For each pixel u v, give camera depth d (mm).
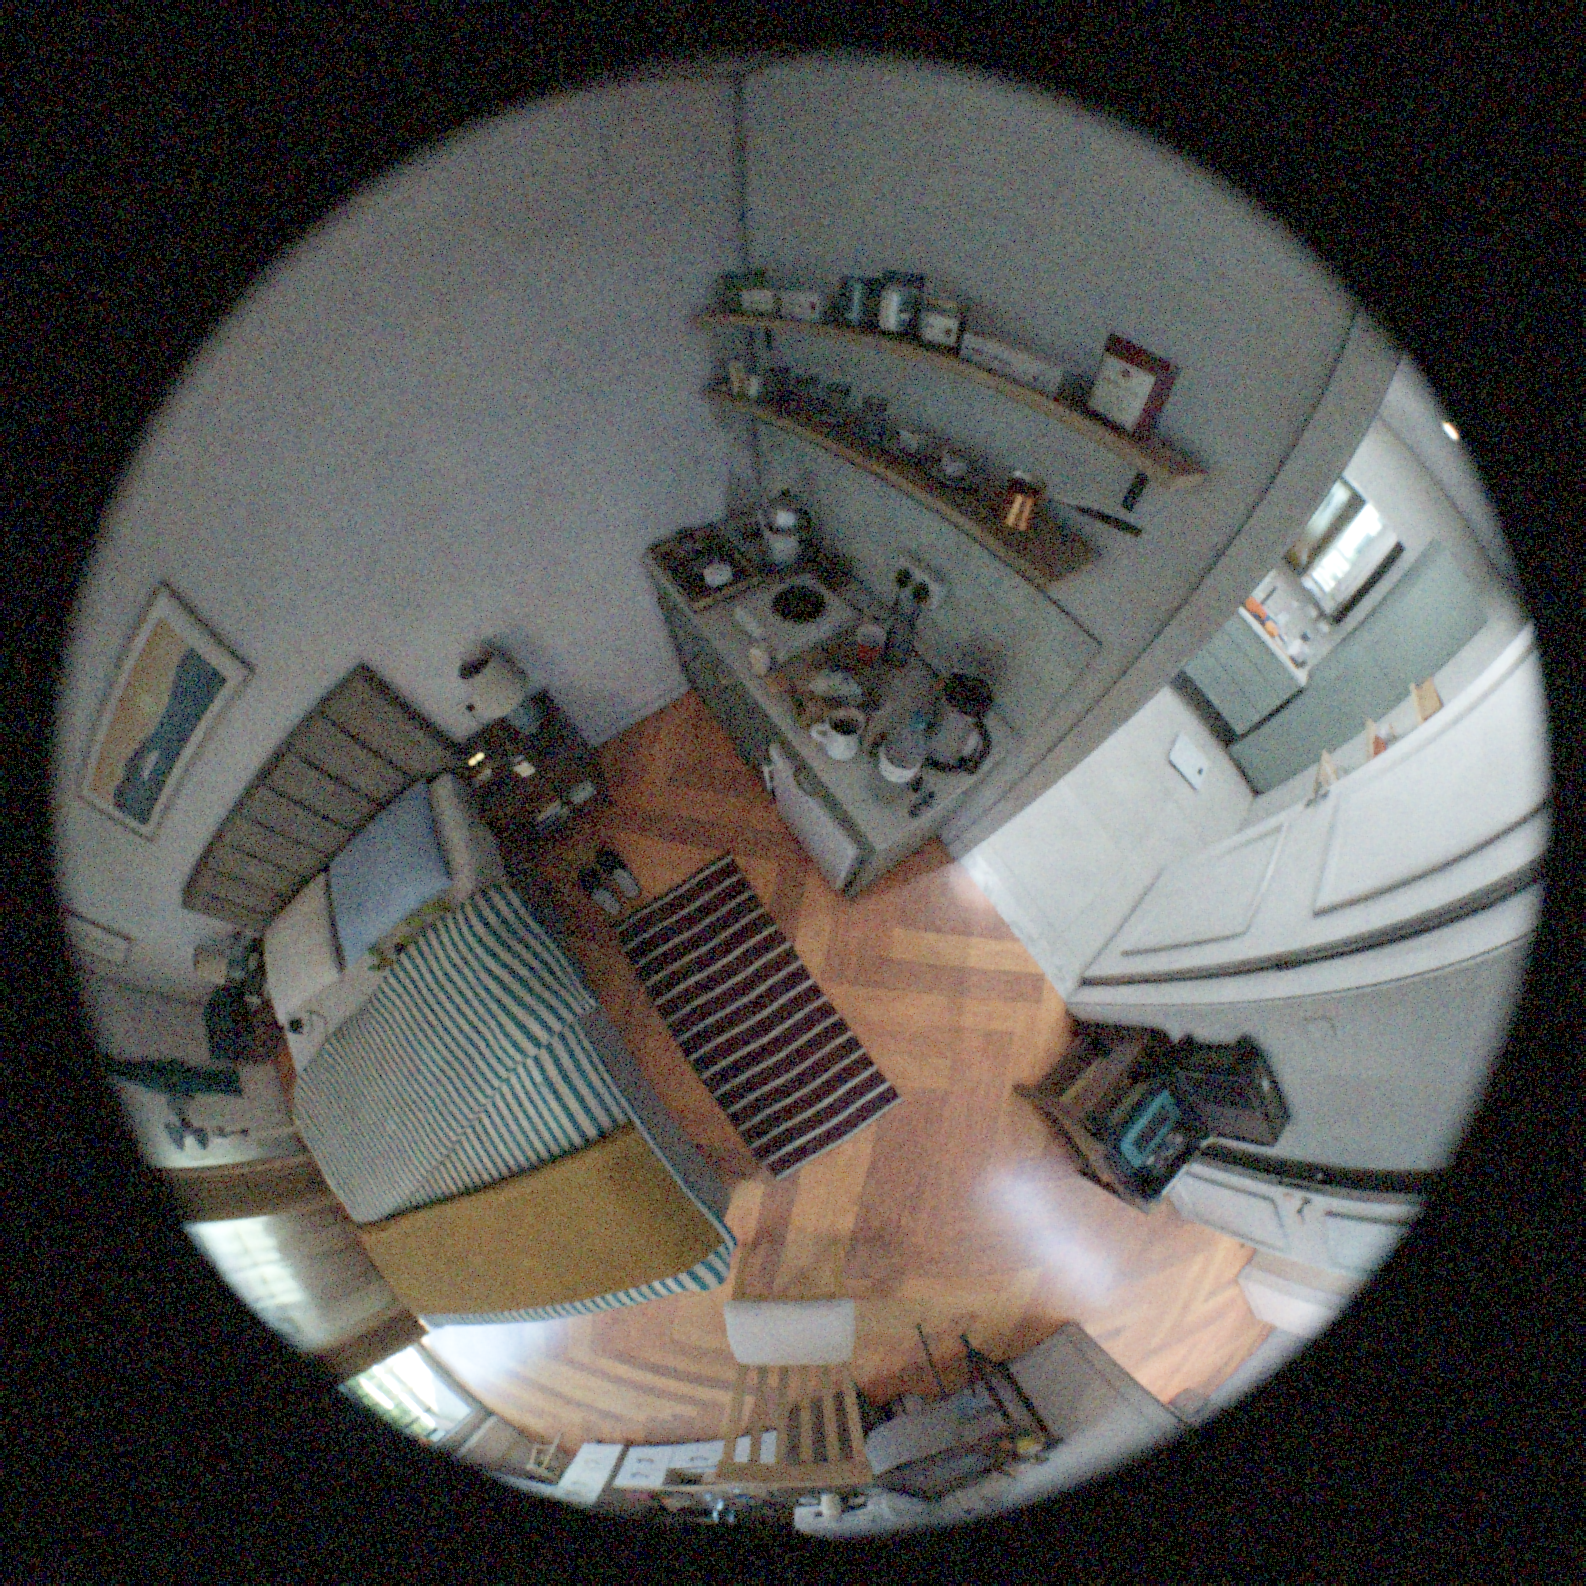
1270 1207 412
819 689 1060
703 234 505
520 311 490
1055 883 1801
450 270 269
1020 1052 1508
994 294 382
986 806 1441
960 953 1694
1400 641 629
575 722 1878
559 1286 636
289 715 811
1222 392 236
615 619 1577
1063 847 1870
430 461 679
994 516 638
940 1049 1536
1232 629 1609
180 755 439
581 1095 982
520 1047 955
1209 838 1861
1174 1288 722
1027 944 1696
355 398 383
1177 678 2330
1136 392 282
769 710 1129
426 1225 647
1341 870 569
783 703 1137
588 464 1005
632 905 1782
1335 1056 378
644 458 1098
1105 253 185
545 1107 932
